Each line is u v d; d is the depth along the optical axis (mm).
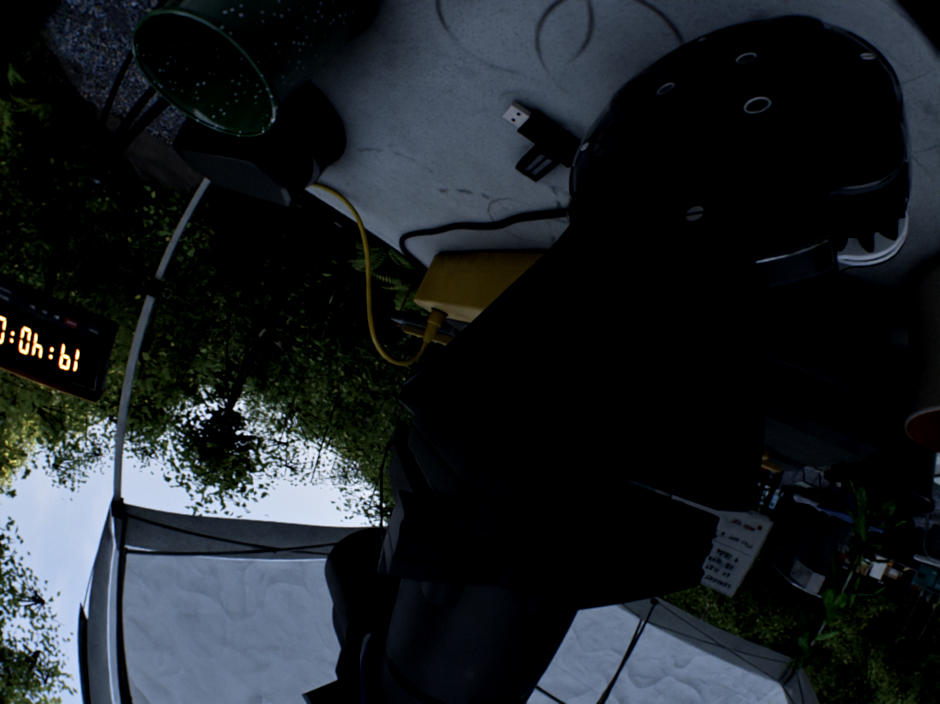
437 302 358
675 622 1774
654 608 1926
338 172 260
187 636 635
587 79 95
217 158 142
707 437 58
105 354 523
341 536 1542
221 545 1034
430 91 133
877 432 73
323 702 77
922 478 56
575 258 61
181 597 740
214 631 750
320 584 1325
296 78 74
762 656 1192
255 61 50
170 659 469
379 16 80
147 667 355
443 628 64
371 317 344
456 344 91
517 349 58
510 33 82
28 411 854
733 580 1494
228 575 995
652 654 1593
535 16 69
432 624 66
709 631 1574
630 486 73
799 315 112
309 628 1083
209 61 63
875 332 79
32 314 265
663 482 67
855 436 82
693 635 1638
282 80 68
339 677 102
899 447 77
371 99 147
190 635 654
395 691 66
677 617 1732
